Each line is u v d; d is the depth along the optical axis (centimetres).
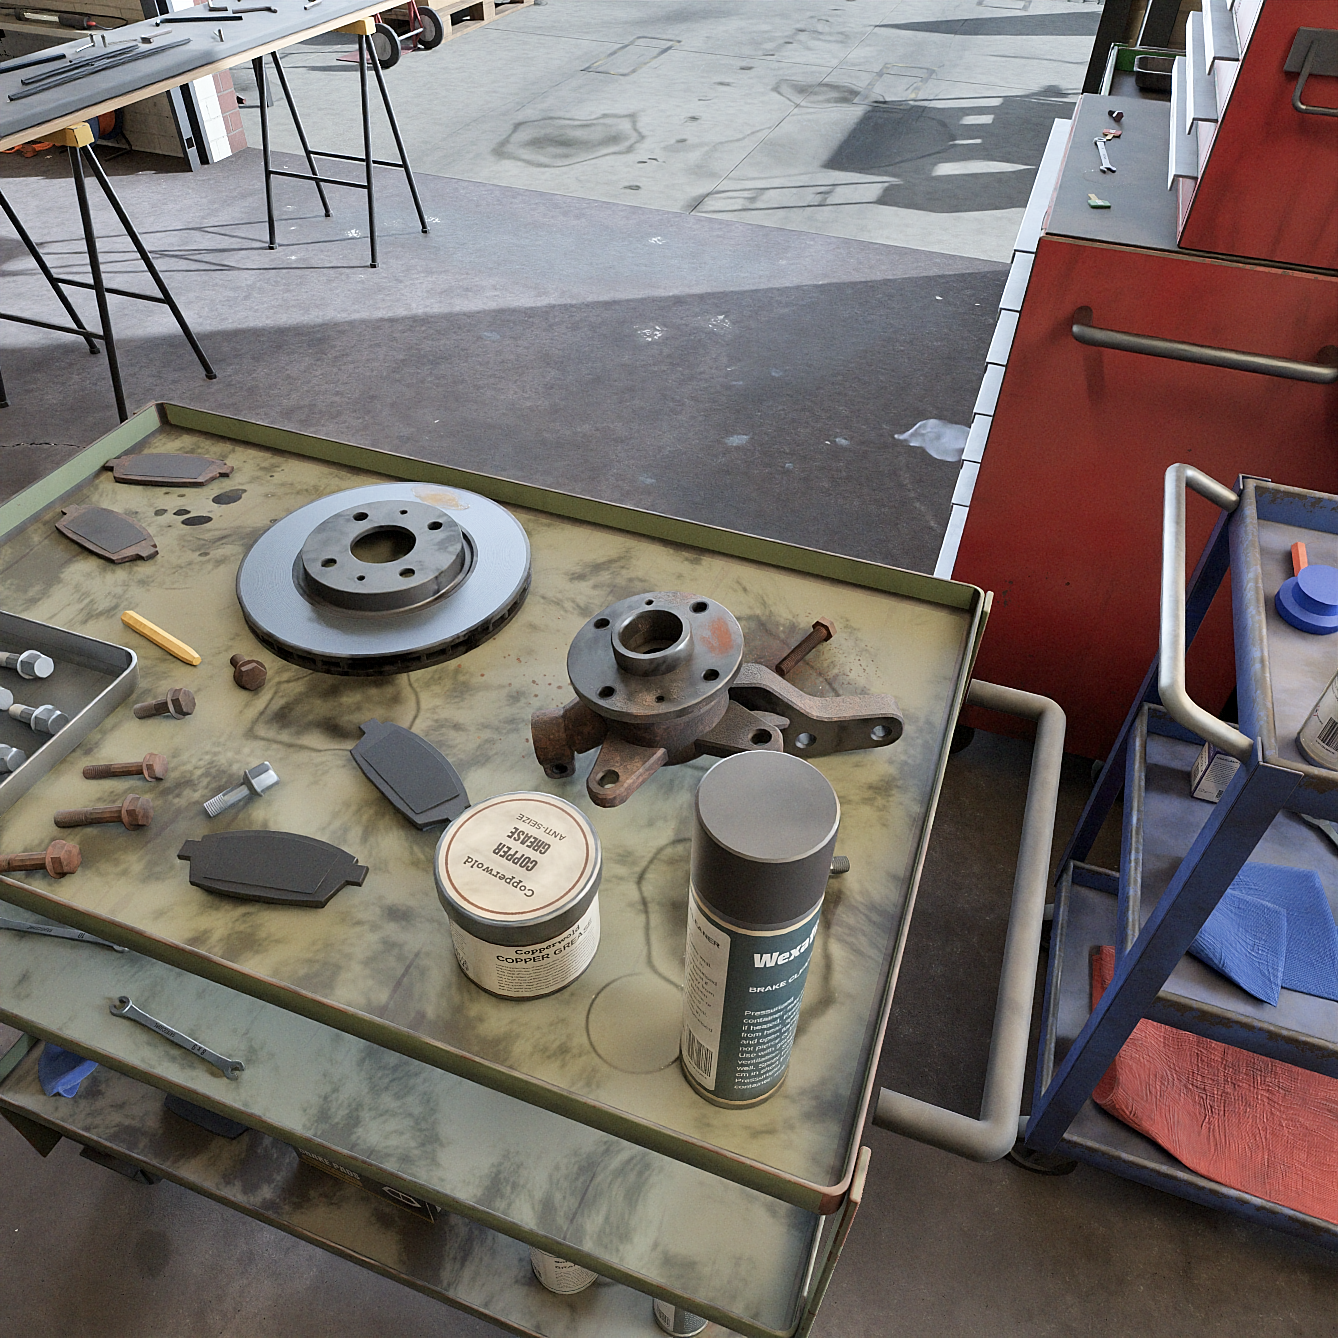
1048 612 158.6
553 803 64.0
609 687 69.3
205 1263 128.5
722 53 577.1
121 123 426.5
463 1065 58.8
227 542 97.6
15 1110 110.9
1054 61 578.9
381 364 301.5
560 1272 94.9
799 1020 63.3
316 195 401.6
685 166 435.5
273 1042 88.3
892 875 71.3
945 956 162.2
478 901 58.7
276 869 68.6
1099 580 152.1
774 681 74.5
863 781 77.5
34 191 398.6
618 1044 61.9
